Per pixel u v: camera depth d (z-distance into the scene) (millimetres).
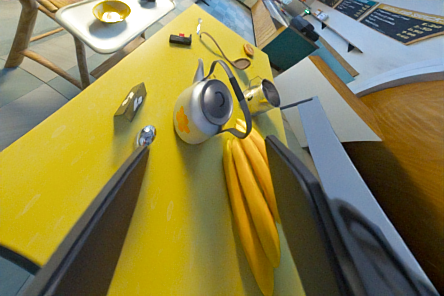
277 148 51
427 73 1063
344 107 862
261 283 167
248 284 171
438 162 927
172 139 229
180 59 421
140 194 161
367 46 1569
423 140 976
